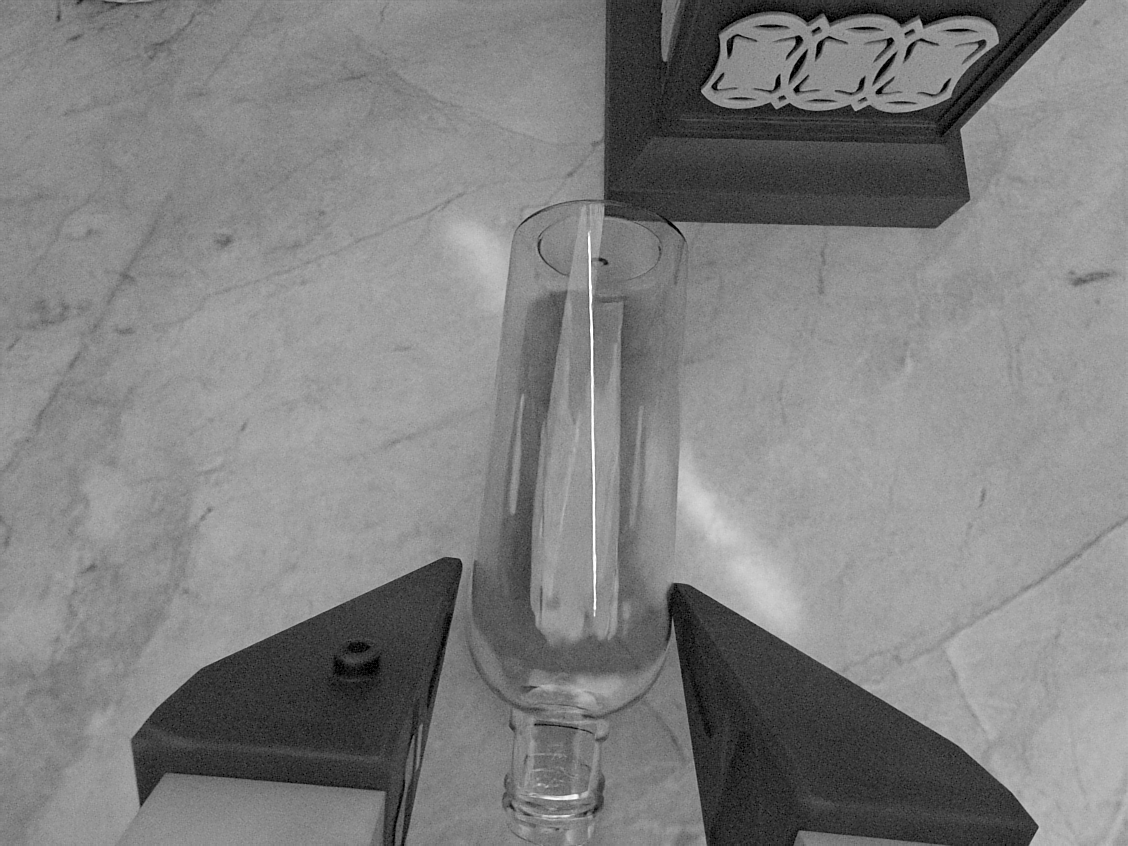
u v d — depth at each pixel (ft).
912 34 0.378
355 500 0.472
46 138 0.546
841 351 0.505
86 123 0.550
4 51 0.567
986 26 0.371
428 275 0.518
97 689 0.439
